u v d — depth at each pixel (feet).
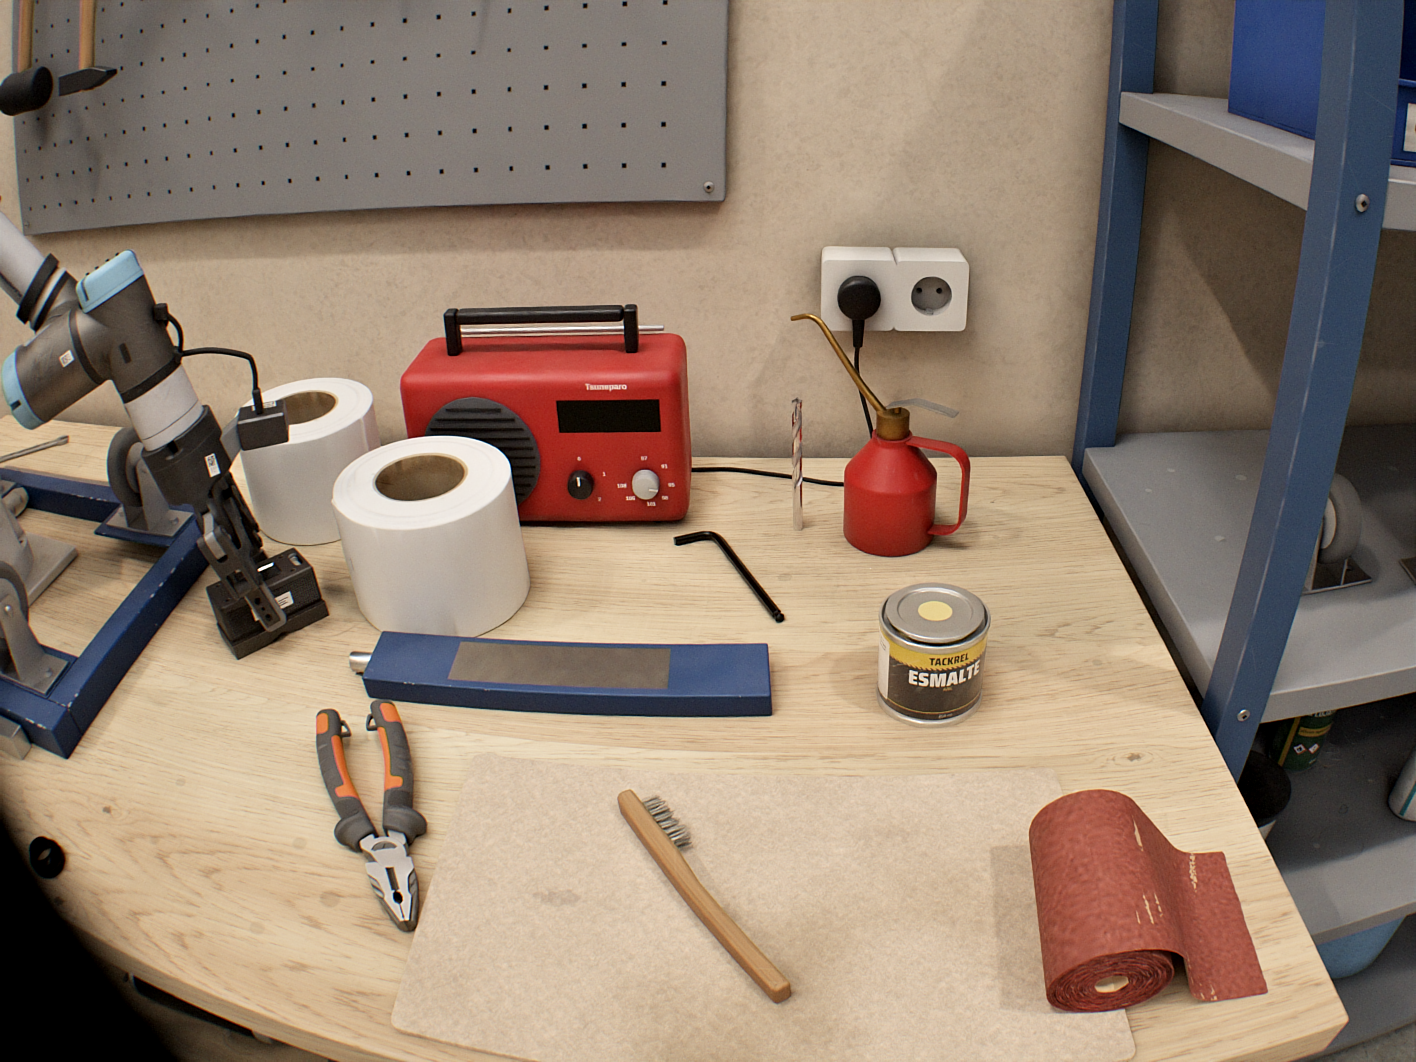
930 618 1.991
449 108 2.697
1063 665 2.208
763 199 2.969
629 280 3.011
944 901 1.498
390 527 1.956
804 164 2.944
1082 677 2.163
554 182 2.819
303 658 1.919
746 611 2.368
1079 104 2.961
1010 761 1.887
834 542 2.711
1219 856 1.589
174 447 1.756
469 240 2.905
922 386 3.233
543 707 1.907
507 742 1.804
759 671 2.048
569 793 1.674
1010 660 2.226
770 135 2.903
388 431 3.096
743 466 3.120
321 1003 1.030
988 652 2.255
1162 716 2.019
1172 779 1.818
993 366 3.234
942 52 2.867
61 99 2.412
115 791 1.284
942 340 3.185
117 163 2.552
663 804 1.685
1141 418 3.360
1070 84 2.937
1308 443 1.746
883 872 1.563
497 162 2.776
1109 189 2.930
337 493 2.061
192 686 1.700
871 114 2.912
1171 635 2.351
